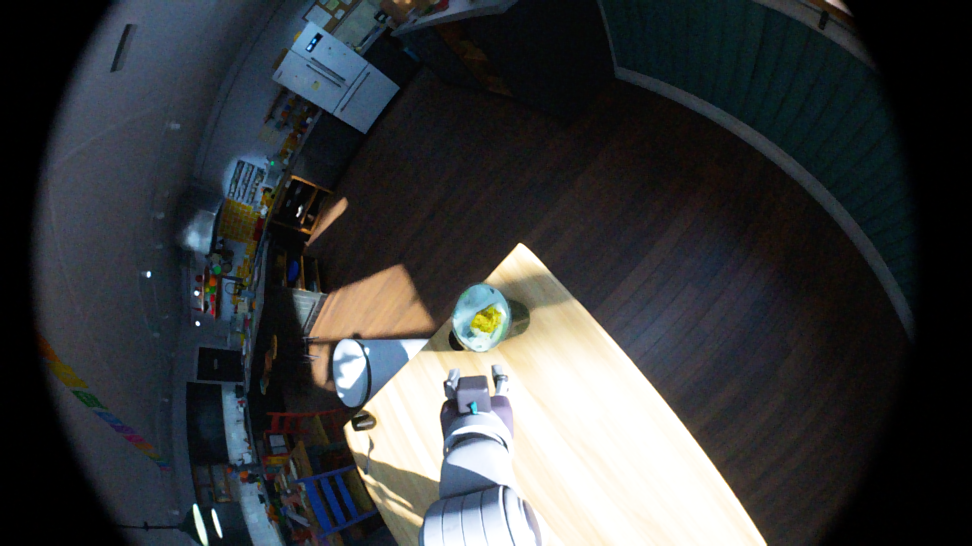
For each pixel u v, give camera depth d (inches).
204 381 106.86
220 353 135.98
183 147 56.94
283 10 60.51
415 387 19.96
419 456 17.96
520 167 59.69
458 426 4.97
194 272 115.65
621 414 10.78
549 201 53.03
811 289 16.22
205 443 72.11
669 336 33.27
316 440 63.35
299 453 46.51
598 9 30.68
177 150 51.74
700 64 24.00
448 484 3.42
